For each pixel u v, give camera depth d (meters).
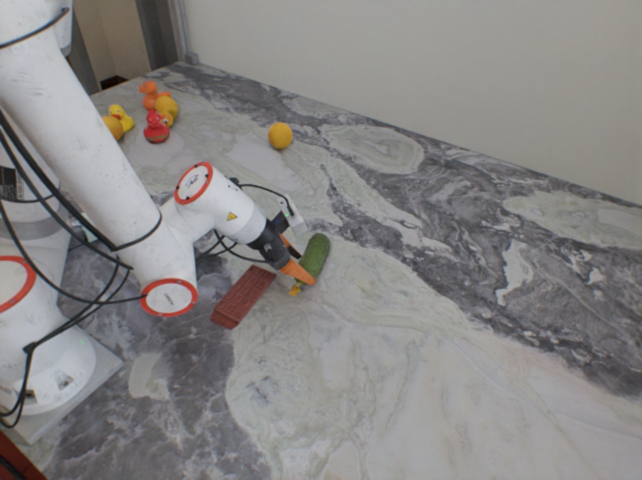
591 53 1.029
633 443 0.686
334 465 0.651
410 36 1.246
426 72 1.277
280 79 1.597
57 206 0.691
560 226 1.075
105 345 0.792
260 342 0.806
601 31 0.996
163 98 1.350
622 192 1.156
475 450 0.672
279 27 1.477
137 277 0.621
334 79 1.467
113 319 0.835
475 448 0.674
